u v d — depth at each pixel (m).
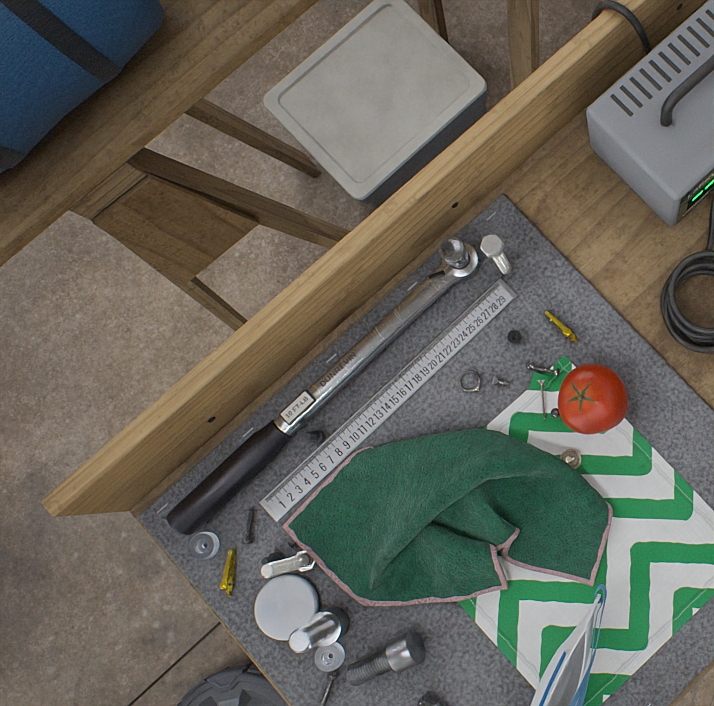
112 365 1.521
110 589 1.454
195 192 0.947
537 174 0.688
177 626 1.443
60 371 1.520
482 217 0.675
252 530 0.635
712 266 0.646
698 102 0.612
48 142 0.806
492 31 1.624
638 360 0.654
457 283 0.666
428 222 0.641
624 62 0.684
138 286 1.546
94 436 1.500
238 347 0.580
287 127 1.336
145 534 1.470
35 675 1.432
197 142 1.592
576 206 0.683
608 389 0.593
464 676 0.616
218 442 0.654
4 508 1.480
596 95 0.694
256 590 0.628
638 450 0.642
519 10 1.207
